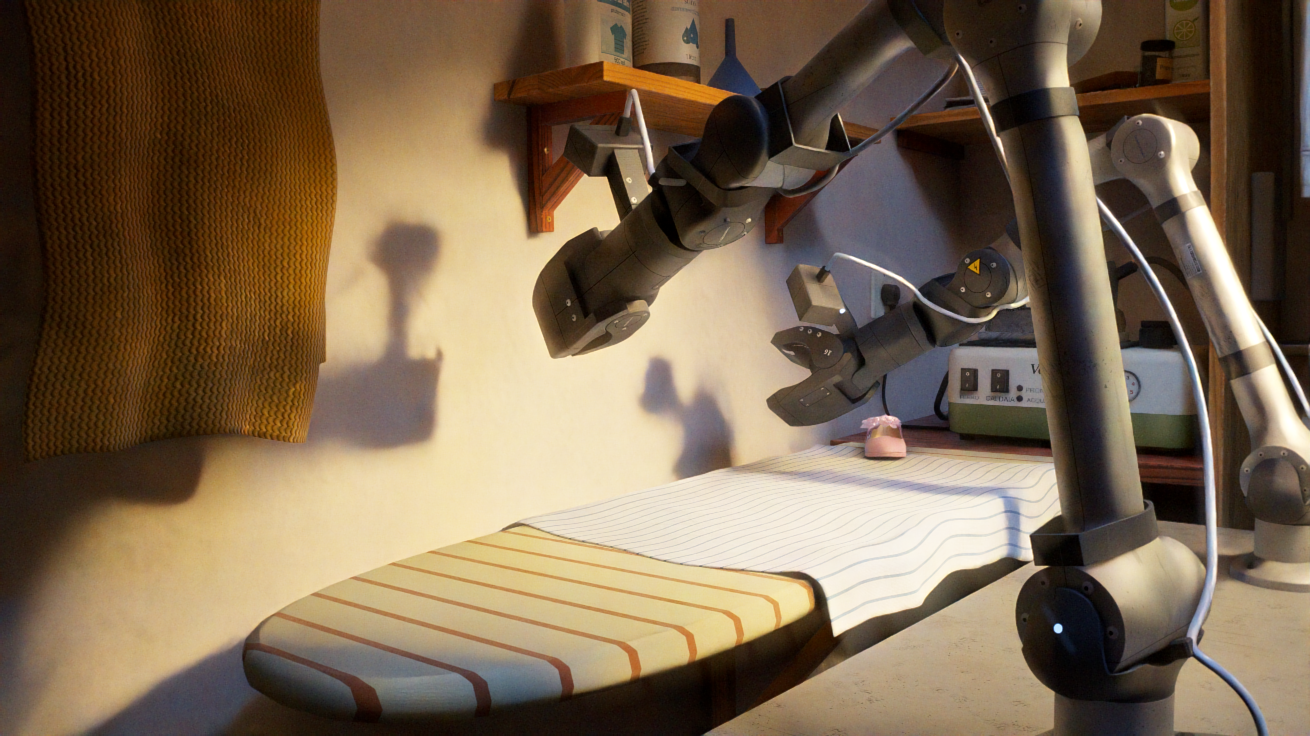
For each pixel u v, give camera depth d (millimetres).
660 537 1027
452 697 651
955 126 1898
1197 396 643
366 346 1025
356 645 720
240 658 924
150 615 859
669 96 1143
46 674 793
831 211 1750
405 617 784
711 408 1489
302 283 835
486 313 1148
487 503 1156
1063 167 588
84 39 692
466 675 662
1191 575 592
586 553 972
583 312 932
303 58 835
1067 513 593
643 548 981
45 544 792
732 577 879
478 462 1144
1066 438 589
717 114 775
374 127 1025
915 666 798
